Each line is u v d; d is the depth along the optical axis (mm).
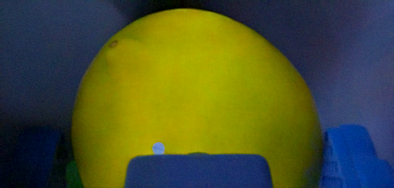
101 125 238
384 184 225
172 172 176
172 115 230
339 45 308
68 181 281
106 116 237
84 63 281
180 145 230
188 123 230
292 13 299
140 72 233
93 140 240
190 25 244
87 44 280
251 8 294
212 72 235
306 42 304
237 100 234
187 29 243
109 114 236
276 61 248
